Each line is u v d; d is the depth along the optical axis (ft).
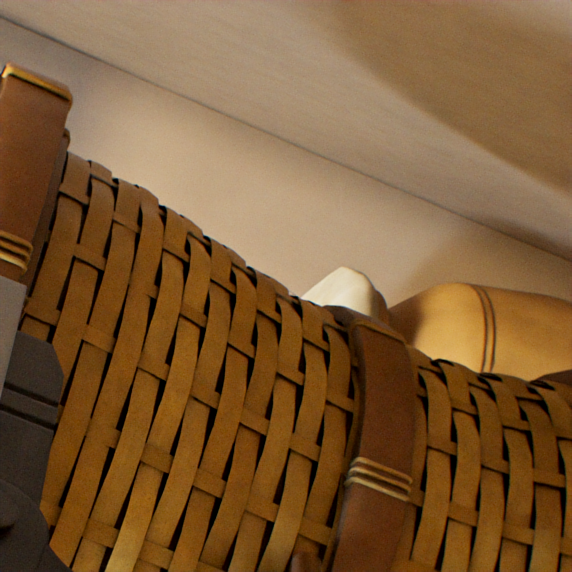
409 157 4.297
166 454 1.790
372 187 5.385
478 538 1.910
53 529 1.745
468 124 3.271
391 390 1.973
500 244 5.463
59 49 5.204
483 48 2.438
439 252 5.450
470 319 4.471
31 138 1.813
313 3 2.638
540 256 5.484
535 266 5.490
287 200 5.368
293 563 1.808
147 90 5.255
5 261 1.692
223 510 1.809
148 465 1.782
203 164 5.319
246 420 1.856
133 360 1.795
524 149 3.303
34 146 1.806
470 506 1.935
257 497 1.833
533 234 5.036
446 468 1.954
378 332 2.093
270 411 1.889
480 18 2.239
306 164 5.350
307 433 1.897
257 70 3.787
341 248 5.417
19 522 0.464
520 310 4.532
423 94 3.119
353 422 1.934
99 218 1.898
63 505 1.745
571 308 4.613
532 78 2.518
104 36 4.425
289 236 5.393
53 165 1.797
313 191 5.370
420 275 5.460
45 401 0.546
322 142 4.850
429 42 2.565
